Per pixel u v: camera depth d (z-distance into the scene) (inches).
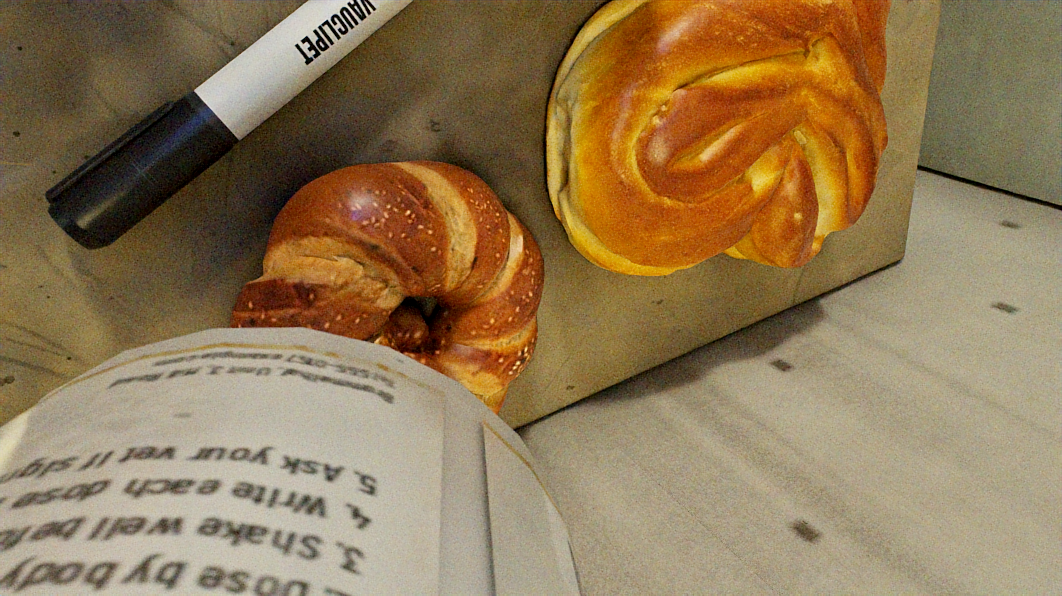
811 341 15.02
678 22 10.22
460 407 3.80
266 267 9.86
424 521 2.70
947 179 20.02
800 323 15.56
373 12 9.10
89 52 8.56
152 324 10.00
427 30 10.14
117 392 3.21
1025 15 17.22
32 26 8.26
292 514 2.44
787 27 10.54
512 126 11.24
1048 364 13.69
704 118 10.38
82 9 8.39
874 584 10.44
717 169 10.75
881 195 15.65
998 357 14.00
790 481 12.10
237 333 3.83
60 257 9.22
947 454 12.21
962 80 18.85
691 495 12.08
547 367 13.39
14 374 9.50
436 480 2.99
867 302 15.89
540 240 12.26
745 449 12.79
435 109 10.60
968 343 14.42
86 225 8.55
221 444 2.73
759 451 12.71
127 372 3.42
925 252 17.23
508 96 11.03
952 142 19.60
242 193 9.86
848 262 16.03
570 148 10.67
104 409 3.05
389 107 10.30
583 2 11.00
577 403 14.28
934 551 10.77
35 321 9.37
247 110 8.86
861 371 14.11
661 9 10.40
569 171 10.81
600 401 14.25
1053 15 16.78
